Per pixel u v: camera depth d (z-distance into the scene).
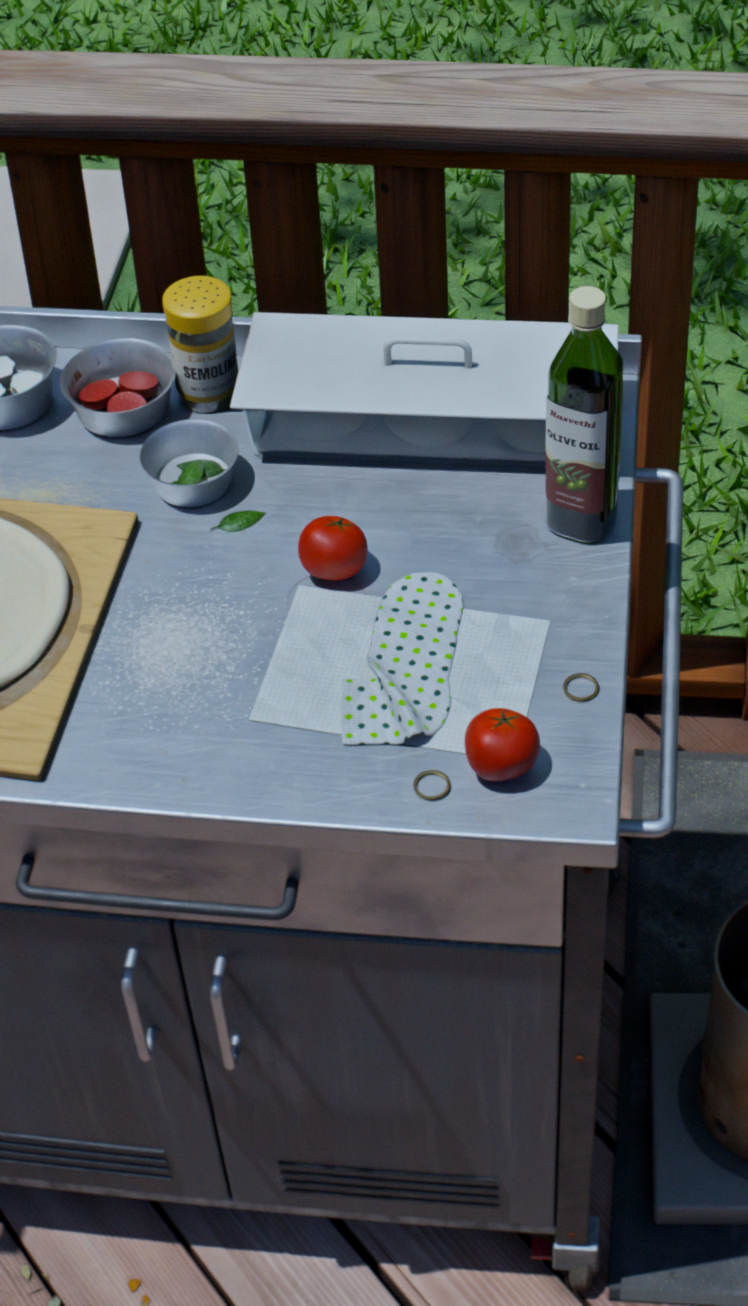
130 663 1.820
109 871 1.770
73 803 1.692
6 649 1.808
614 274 4.743
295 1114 2.008
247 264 4.740
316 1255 2.238
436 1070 1.929
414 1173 2.064
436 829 1.670
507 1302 2.191
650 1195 2.293
